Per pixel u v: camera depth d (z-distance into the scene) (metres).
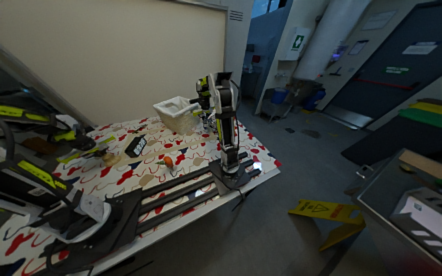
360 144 1.466
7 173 0.198
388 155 1.274
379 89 2.009
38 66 0.524
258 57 2.856
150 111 0.908
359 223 0.597
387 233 0.368
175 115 0.618
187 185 0.481
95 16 0.498
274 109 2.078
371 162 1.419
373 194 0.421
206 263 0.797
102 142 0.474
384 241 0.380
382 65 1.917
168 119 0.690
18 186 0.210
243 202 1.128
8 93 1.261
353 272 0.661
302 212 0.941
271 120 2.460
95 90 0.672
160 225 0.369
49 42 0.493
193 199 0.412
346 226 0.759
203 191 0.462
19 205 0.210
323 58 1.649
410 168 0.504
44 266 0.293
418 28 1.569
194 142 0.705
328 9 1.425
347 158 1.659
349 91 2.370
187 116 0.719
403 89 1.793
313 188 1.269
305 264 0.807
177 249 0.848
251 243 0.888
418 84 1.657
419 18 1.546
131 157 0.593
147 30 0.595
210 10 0.648
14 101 1.394
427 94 1.608
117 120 0.846
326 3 1.490
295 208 1.053
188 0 0.576
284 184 1.297
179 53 0.725
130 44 0.604
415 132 1.077
